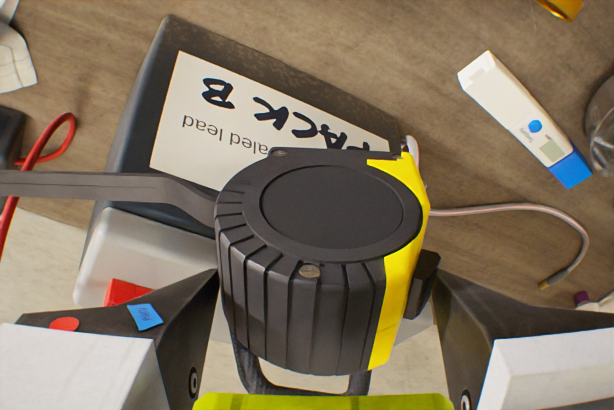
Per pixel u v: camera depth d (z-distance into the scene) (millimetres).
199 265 206
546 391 80
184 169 228
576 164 380
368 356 130
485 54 313
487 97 324
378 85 341
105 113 352
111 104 346
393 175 152
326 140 298
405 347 631
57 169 399
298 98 308
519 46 309
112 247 193
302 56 320
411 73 332
